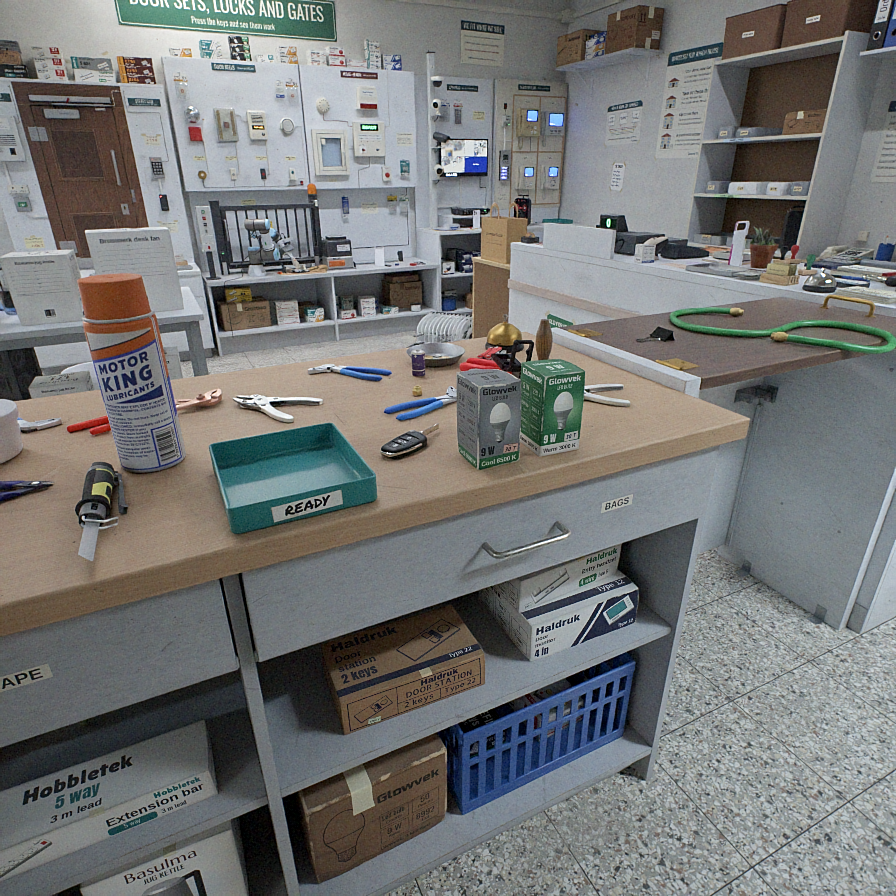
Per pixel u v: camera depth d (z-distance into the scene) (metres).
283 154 4.507
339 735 0.925
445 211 5.363
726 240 3.961
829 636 1.720
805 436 1.714
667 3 4.303
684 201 4.504
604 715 1.339
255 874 1.049
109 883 0.833
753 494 1.913
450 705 0.976
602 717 1.334
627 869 1.151
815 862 1.159
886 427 1.512
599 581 1.134
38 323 2.117
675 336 1.324
